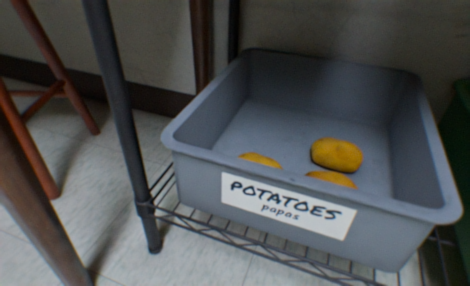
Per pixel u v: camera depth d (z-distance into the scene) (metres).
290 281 0.521
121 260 0.547
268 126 0.636
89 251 0.560
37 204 0.348
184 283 0.515
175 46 0.785
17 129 0.561
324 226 0.367
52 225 0.379
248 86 0.706
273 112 0.682
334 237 0.372
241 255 0.560
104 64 0.319
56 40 0.936
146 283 0.513
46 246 0.378
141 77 0.894
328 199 0.339
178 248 0.569
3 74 1.144
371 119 0.650
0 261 0.540
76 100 0.763
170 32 0.766
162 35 0.780
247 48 0.661
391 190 0.489
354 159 0.489
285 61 0.645
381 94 0.610
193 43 0.686
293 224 0.387
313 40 0.645
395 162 0.516
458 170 0.465
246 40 0.702
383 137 0.612
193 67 0.803
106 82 0.333
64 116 0.933
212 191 0.411
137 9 0.762
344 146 0.500
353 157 0.489
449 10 0.529
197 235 0.593
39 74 1.062
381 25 0.581
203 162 0.382
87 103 1.001
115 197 0.669
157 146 0.821
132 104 0.973
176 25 0.747
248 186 0.376
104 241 0.578
